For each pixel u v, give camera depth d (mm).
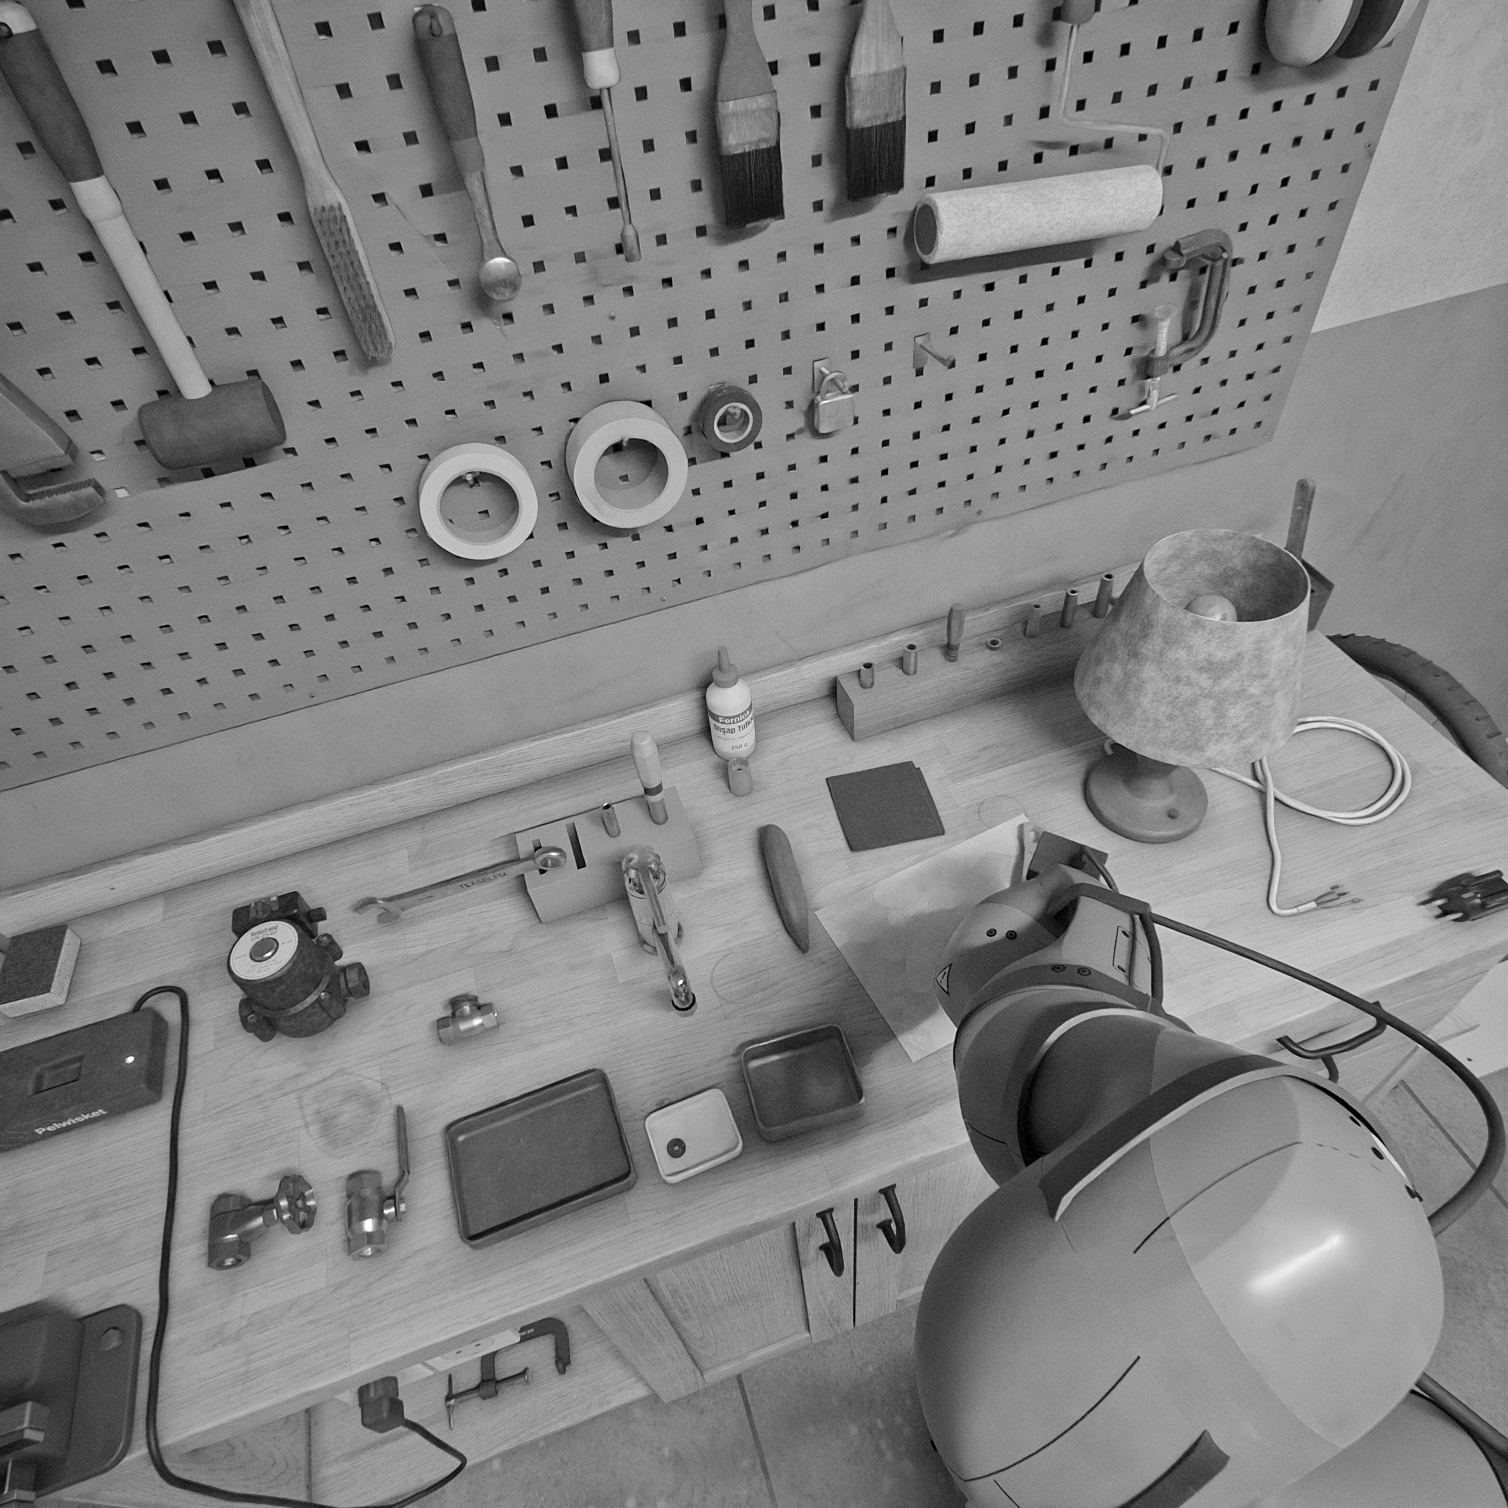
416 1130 997
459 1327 870
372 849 1258
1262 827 1156
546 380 929
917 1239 1297
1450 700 1264
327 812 1232
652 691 1287
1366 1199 351
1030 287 1021
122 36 669
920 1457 1479
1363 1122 398
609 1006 1073
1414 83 1019
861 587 1274
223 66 696
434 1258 912
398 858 1244
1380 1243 344
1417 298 1225
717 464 1052
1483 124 1079
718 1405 1547
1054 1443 357
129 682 1014
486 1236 897
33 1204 981
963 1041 612
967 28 830
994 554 1307
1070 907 742
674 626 1221
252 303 806
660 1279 1068
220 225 762
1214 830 1159
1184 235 1034
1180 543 1005
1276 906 1076
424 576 1035
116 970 1166
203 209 751
